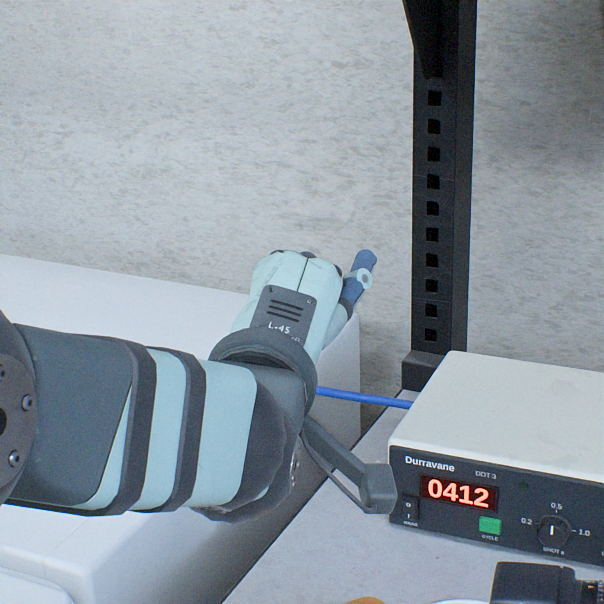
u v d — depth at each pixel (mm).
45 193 1435
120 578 844
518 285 1209
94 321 1189
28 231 1471
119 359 412
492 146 1164
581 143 1124
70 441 385
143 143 1345
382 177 1229
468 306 1243
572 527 838
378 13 1164
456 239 1075
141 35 1292
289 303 706
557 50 1101
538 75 1118
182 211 1357
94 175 1392
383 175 1228
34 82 1379
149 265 1408
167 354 456
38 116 1396
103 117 1355
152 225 1383
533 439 868
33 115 1398
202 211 1345
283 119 1254
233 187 1314
